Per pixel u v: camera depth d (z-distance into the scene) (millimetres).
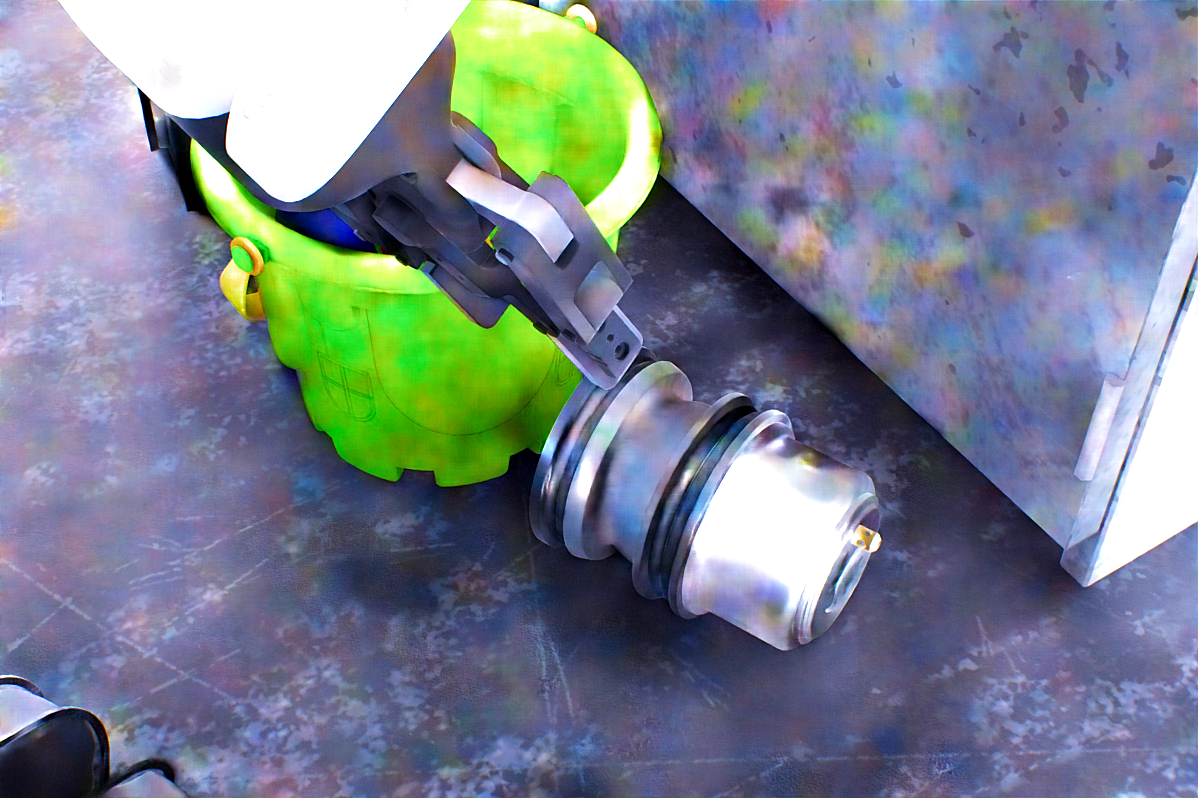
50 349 797
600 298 499
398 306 639
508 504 735
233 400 776
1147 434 643
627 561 714
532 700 664
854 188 701
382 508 732
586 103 727
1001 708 666
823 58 685
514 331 663
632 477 654
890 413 778
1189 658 684
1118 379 606
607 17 822
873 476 751
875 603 701
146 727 652
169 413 770
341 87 393
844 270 731
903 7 630
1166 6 523
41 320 811
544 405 725
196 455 752
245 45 412
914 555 719
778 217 760
